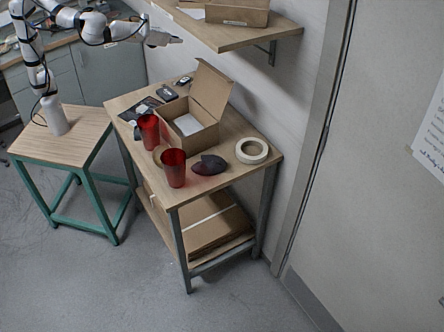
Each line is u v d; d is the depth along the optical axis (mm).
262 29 834
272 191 1413
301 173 1146
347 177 957
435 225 700
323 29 800
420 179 706
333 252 1167
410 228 785
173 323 1553
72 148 1437
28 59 1133
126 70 2243
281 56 1004
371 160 841
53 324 1500
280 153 1227
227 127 1323
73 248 1833
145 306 1613
